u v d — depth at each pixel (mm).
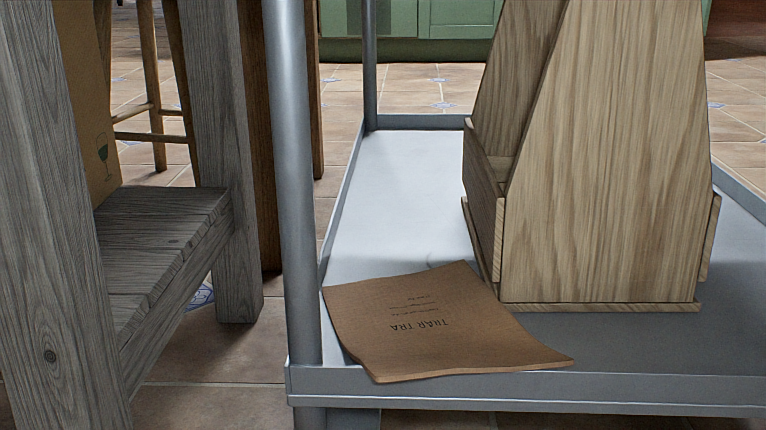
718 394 469
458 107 2260
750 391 467
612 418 790
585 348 538
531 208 551
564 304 586
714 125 2006
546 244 563
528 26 746
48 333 461
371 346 525
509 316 563
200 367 892
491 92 775
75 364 470
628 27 494
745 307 596
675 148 530
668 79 509
